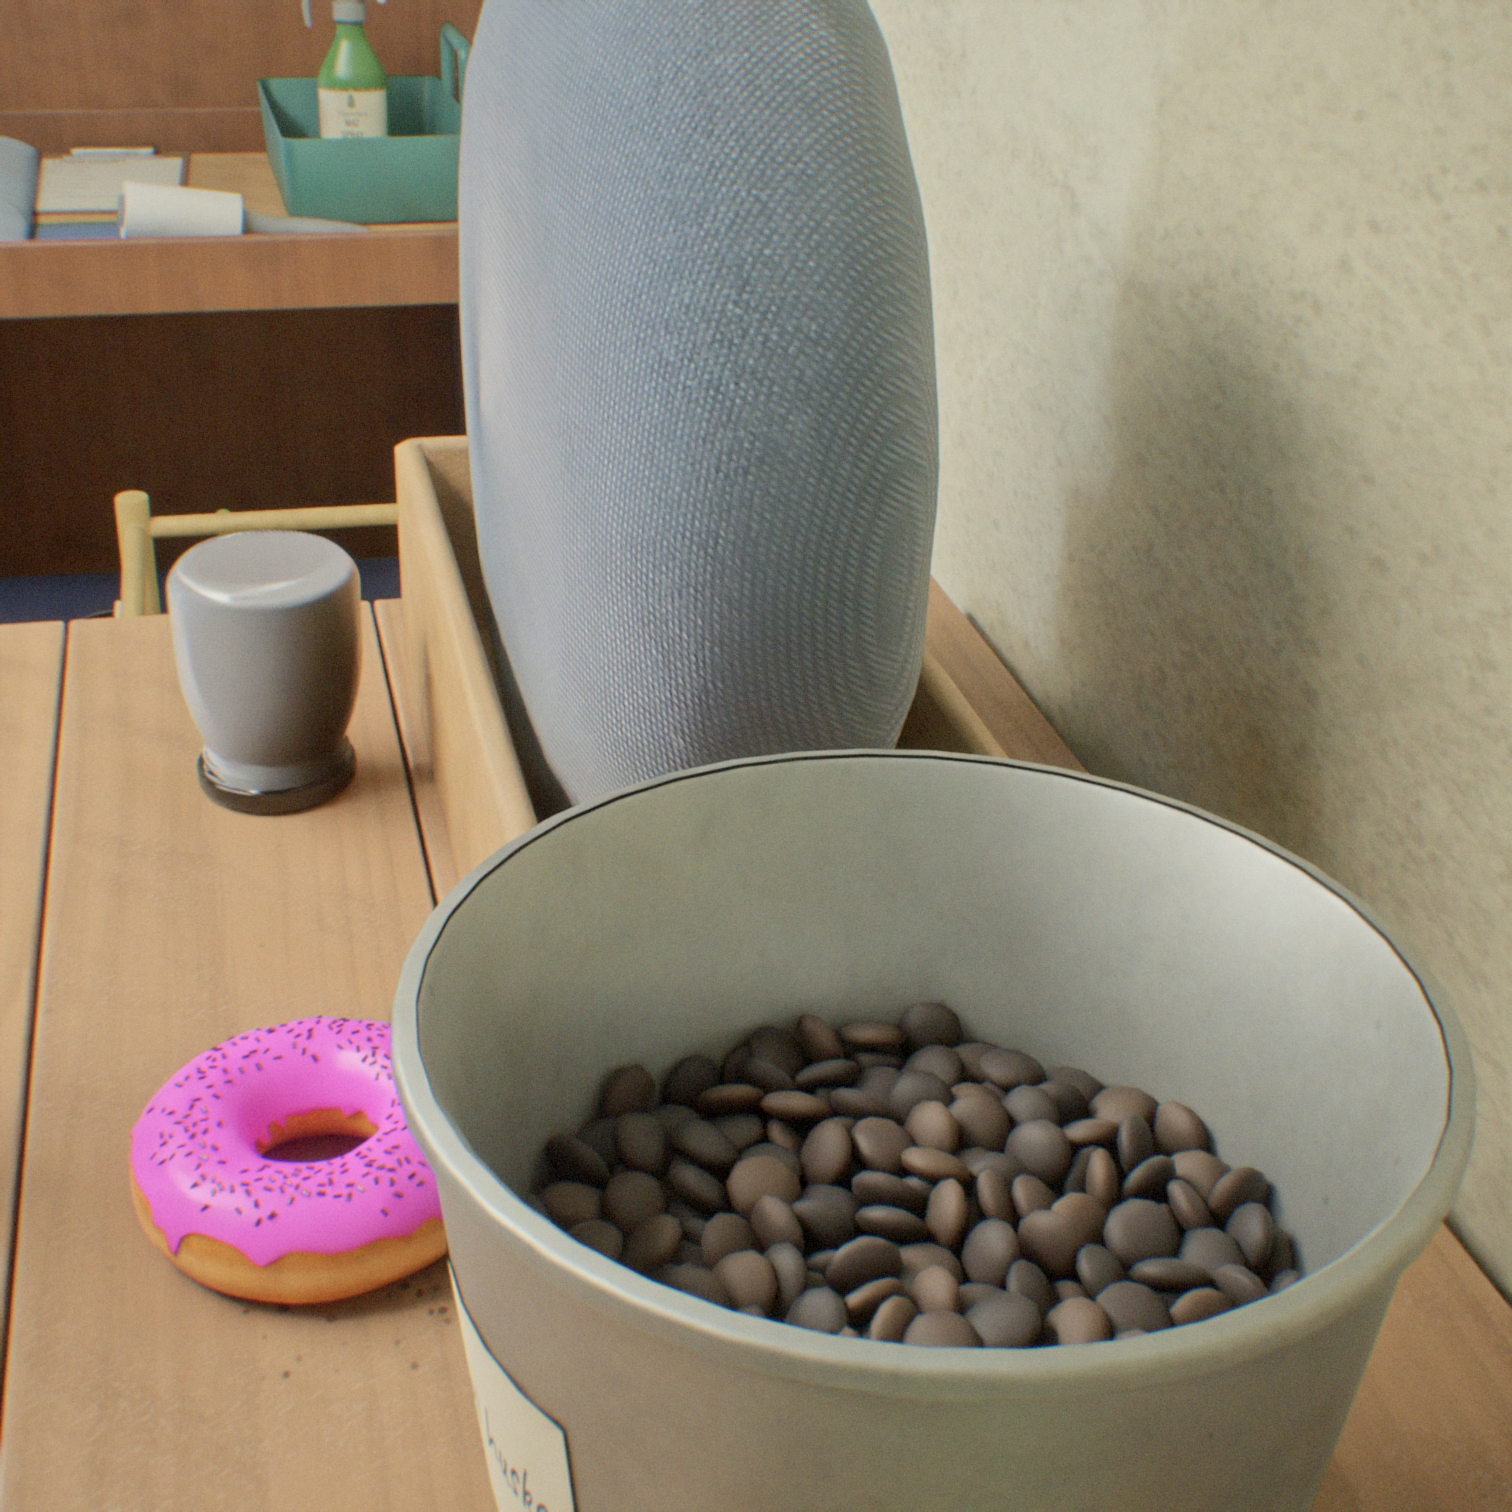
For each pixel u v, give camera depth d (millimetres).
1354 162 679
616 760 646
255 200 2154
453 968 454
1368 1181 447
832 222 580
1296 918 489
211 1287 595
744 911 532
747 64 585
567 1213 477
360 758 871
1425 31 634
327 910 769
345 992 724
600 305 591
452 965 454
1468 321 625
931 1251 471
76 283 1838
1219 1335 354
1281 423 741
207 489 2614
